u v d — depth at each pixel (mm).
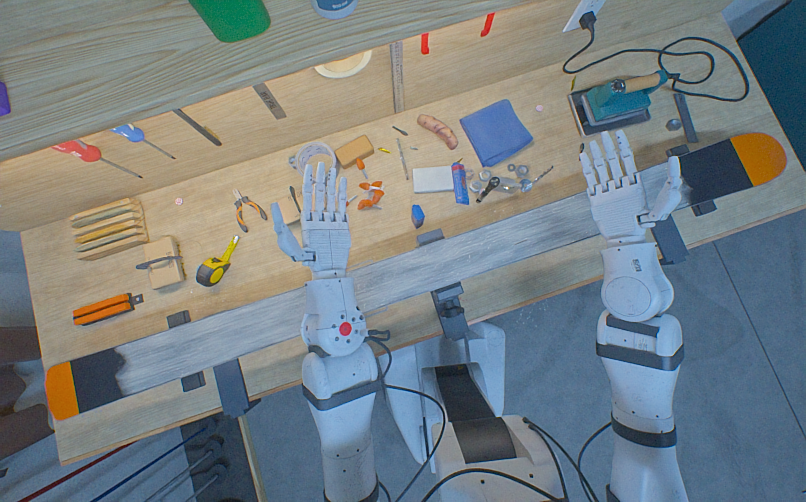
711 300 1735
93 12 426
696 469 1621
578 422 1652
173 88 426
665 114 922
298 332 689
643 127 916
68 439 805
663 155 905
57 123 419
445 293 707
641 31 925
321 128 868
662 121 919
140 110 423
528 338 1709
